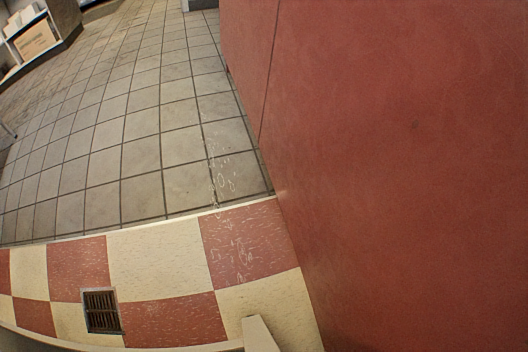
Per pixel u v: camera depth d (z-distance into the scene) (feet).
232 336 1.370
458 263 0.230
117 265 1.580
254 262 1.675
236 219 1.846
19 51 2.682
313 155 0.831
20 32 2.523
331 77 0.567
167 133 2.264
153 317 1.398
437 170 0.286
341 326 0.767
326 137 0.699
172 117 2.378
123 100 2.541
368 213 0.544
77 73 3.021
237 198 1.938
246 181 2.020
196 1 4.003
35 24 2.532
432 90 0.253
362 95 0.461
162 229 1.771
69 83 2.874
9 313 0.989
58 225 1.682
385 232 0.474
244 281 1.598
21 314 1.061
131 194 1.910
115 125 2.323
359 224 0.597
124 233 1.726
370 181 0.514
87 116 2.415
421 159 0.325
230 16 1.518
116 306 1.399
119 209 1.830
